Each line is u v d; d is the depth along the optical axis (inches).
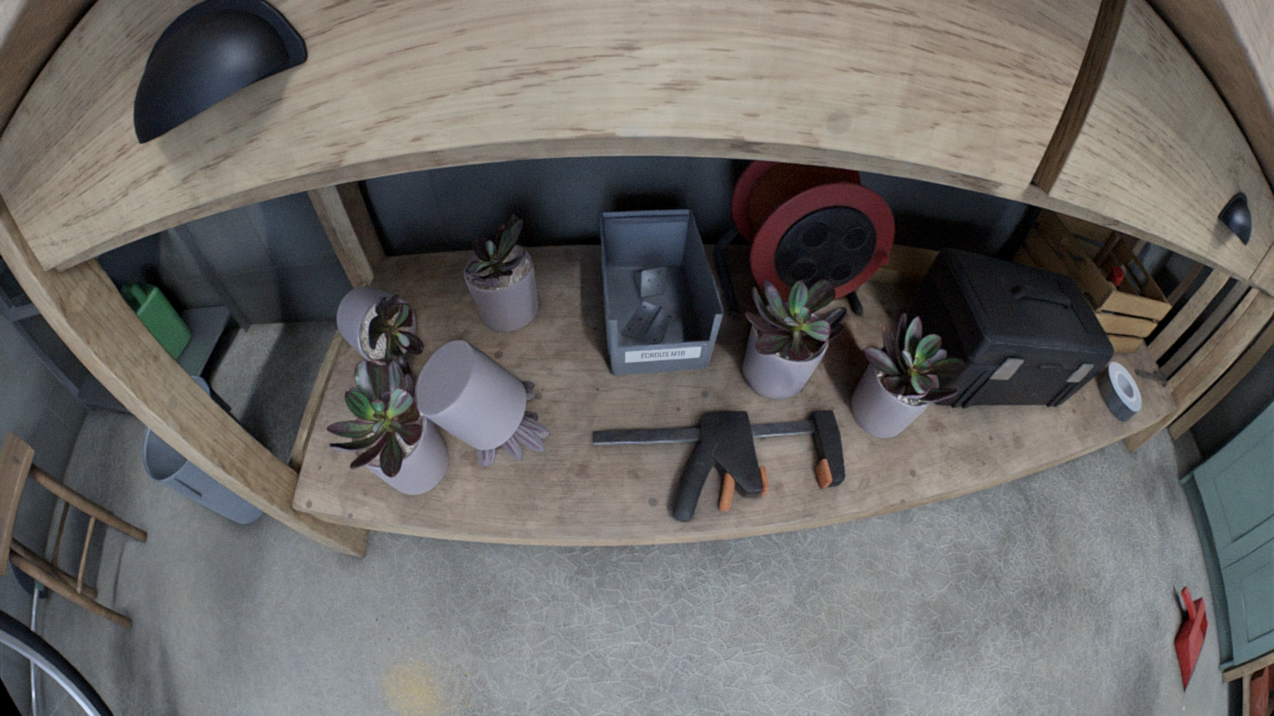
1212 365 18.69
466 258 32.20
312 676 19.10
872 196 21.78
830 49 4.34
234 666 17.28
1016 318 20.40
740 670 22.95
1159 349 34.81
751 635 24.51
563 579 26.81
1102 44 3.41
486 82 4.54
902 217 34.46
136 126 2.71
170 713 11.22
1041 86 4.17
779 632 24.55
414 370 25.53
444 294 29.74
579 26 4.13
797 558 27.95
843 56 4.40
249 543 24.47
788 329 23.30
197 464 13.62
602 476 21.97
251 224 29.55
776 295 23.21
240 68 3.02
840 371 26.56
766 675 22.62
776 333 23.38
